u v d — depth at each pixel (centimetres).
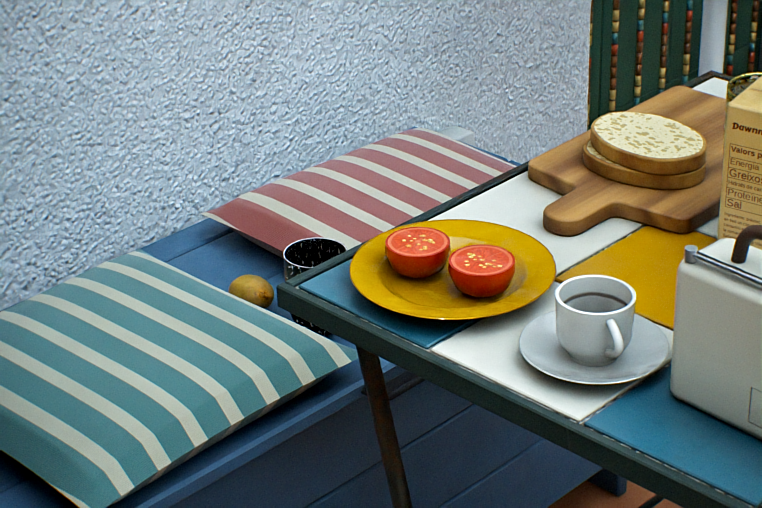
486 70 262.4
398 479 157.0
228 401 171.9
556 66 275.3
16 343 179.5
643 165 158.0
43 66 200.6
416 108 253.0
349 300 145.2
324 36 233.8
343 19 235.4
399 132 251.8
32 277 209.8
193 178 224.2
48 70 201.3
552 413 129.1
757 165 132.4
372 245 150.6
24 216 205.6
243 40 223.0
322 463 187.2
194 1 214.4
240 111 226.6
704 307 124.3
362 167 216.0
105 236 216.3
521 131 274.0
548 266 146.4
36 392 171.4
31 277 209.7
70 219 211.0
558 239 154.2
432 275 147.9
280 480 182.8
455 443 204.9
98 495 160.0
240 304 187.1
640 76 299.2
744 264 124.0
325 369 179.5
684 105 176.0
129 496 166.4
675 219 154.0
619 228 155.9
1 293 206.9
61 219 210.1
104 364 175.1
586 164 163.0
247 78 225.7
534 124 275.8
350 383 183.7
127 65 209.9
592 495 239.8
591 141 163.8
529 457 218.2
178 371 174.0
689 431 126.7
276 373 176.3
